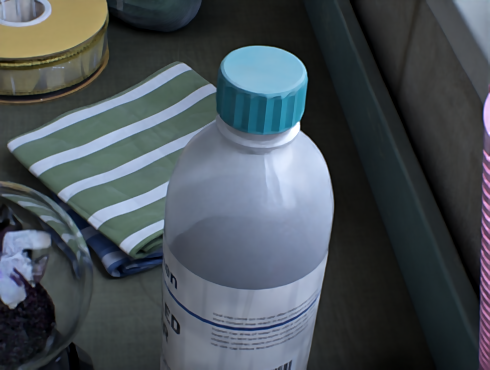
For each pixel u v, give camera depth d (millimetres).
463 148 569
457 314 525
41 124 712
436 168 616
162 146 666
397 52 684
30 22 734
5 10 767
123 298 589
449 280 538
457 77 574
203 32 822
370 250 635
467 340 512
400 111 683
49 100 732
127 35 810
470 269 566
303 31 835
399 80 682
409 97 662
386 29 707
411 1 650
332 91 770
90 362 527
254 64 373
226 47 807
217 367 438
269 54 379
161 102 705
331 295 603
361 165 702
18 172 670
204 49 803
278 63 374
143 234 593
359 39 720
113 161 650
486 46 463
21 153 648
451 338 535
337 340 575
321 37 806
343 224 653
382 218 655
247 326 417
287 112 369
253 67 371
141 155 657
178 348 447
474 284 561
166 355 465
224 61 373
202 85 711
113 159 651
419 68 640
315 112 747
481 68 463
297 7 865
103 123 679
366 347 573
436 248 556
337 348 571
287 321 423
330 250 633
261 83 363
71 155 651
